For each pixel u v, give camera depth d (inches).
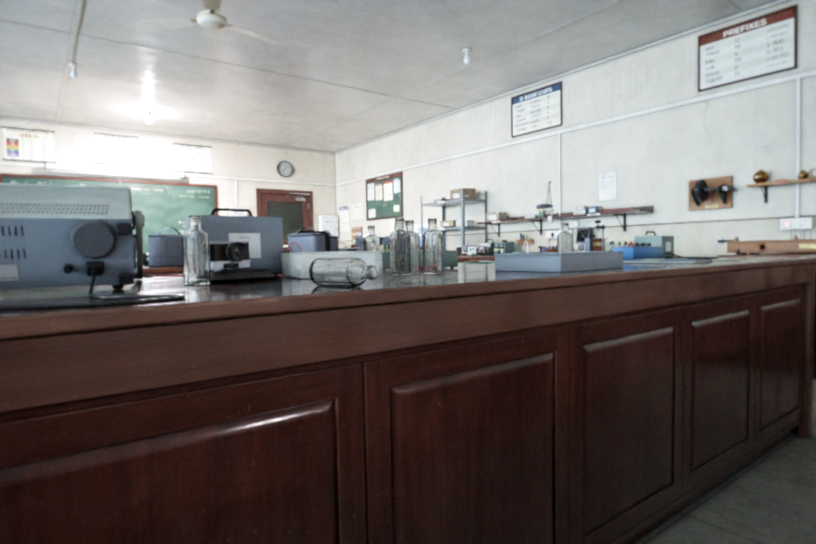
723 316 74.40
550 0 163.67
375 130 337.21
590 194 225.00
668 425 64.81
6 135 283.59
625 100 209.80
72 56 200.45
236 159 361.41
